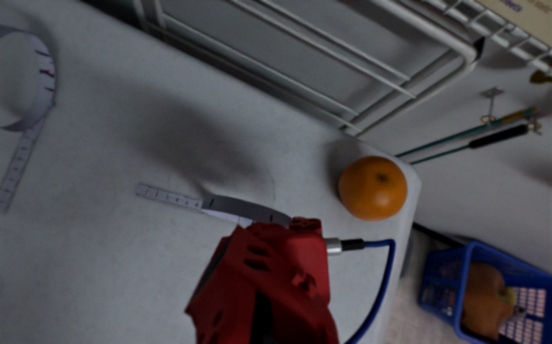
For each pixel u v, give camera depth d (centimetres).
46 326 24.1
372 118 66.1
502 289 125.8
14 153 26.0
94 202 26.8
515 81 43.1
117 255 26.4
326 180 33.2
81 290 25.2
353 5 41.4
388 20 41.5
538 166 59.9
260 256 13.0
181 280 27.3
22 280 24.3
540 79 35.4
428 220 120.7
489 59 41.3
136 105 29.5
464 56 34.7
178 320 26.6
